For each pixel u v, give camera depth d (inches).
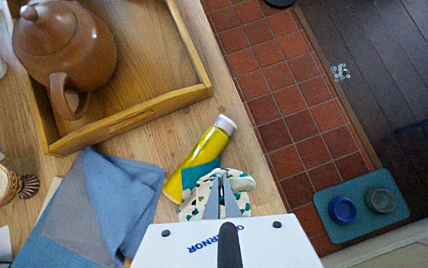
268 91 55.40
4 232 15.72
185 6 19.13
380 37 57.60
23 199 16.05
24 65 13.45
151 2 18.89
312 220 49.03
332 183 50.51
